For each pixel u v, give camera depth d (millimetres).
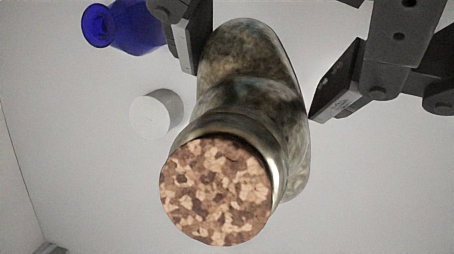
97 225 554
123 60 394
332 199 386
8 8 417
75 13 387
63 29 403
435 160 326
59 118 472
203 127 53
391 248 389
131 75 400
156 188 469
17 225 561
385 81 72
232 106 62
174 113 367
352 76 86
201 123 54
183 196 50
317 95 118
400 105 315
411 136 324
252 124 54
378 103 322
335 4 296
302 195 397
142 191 481
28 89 469
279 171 51
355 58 88
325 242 417
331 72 108
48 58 431
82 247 603
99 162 484
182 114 394
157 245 524
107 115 439
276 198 53
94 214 543
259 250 458
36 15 407
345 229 399
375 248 397
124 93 415
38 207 596
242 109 60
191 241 494
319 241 419
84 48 405
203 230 51
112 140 456
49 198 569
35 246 612
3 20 429
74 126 469
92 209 539
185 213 51
